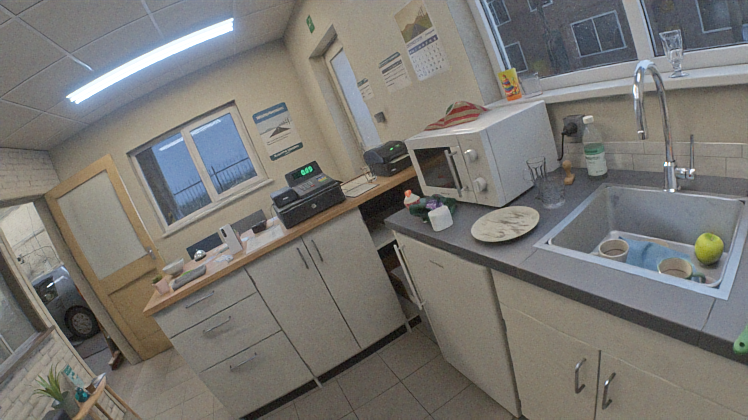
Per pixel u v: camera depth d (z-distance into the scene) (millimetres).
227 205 3402
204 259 1733
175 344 1355
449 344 1390
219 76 3157
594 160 845
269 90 3416
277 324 1569
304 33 2730
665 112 572
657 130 710
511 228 836
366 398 1555
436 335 1523
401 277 1617
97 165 2386
